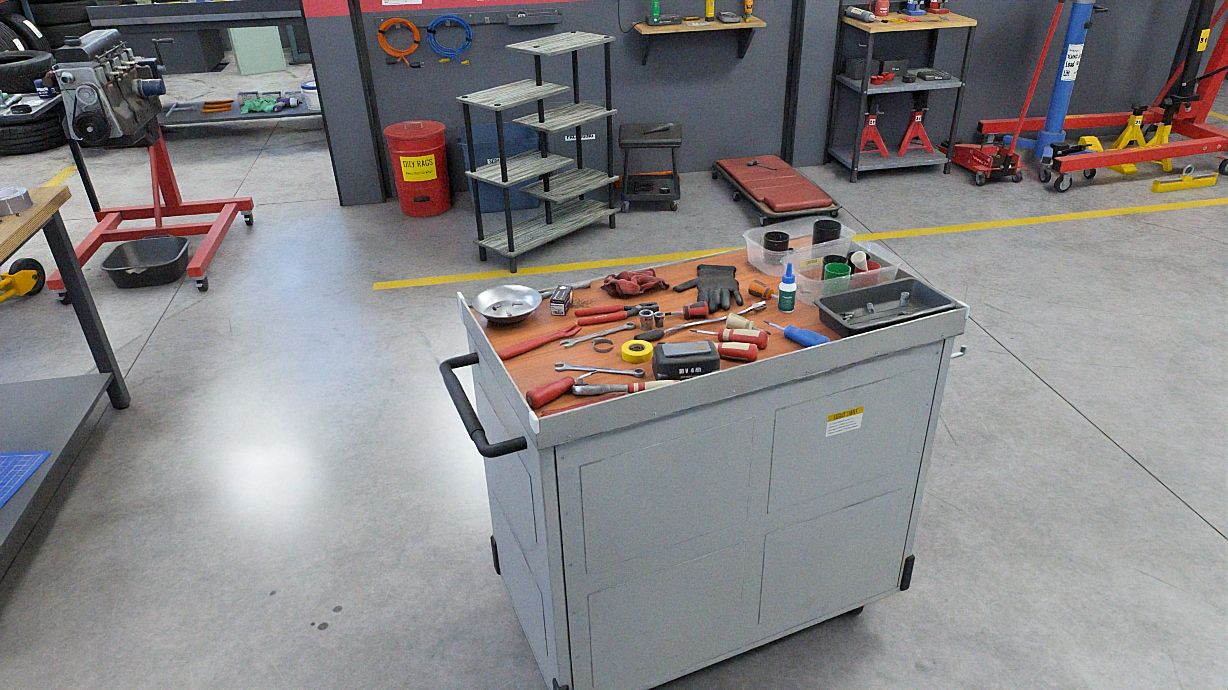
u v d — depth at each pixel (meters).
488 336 1.784
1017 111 5.647
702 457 1.666
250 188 5.375
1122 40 5.534
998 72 5.486
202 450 3.000
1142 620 2.253
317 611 2.346
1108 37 5.506
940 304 1.800
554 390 1.552
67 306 4.002
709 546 1.800
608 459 1.570
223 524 2.664
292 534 2.616
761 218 4.596
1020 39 5.404
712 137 5.351
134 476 2.884
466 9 4.728
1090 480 2.743
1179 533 2.528
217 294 4.075
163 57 5.958
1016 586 2.363
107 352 3.119
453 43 4.802
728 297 1.867
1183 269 4.045
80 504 2.766
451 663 2.184
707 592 1.864
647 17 4.817
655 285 1.928
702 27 4.752
